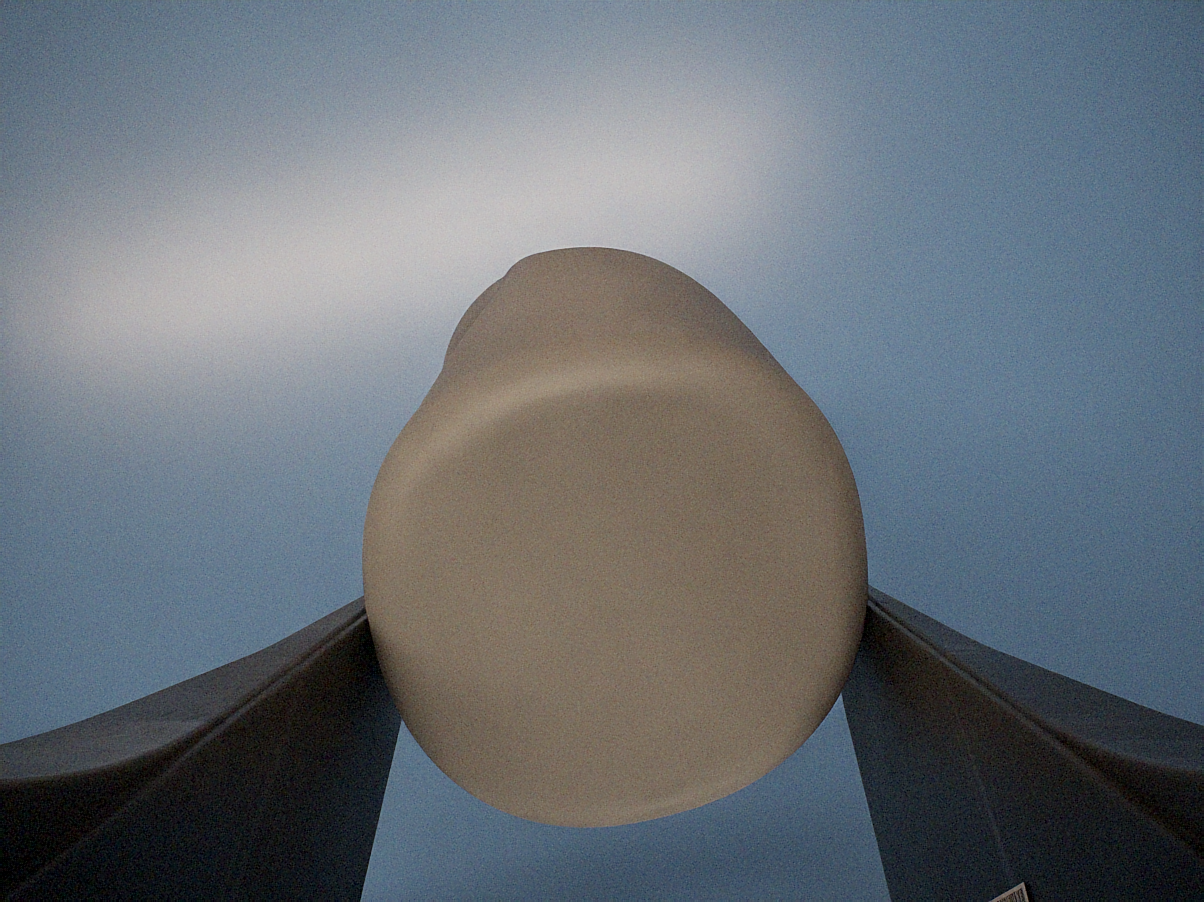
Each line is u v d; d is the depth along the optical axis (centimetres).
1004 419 37.6
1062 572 37.6
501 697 11.9
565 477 11.3
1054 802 7.6
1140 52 37.1
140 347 38.7
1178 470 37.4
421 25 38.1
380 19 38.1
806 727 12.5
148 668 39.0
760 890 38.2
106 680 39.0
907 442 37.7
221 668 9.7
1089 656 37.6
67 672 39.1
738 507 11.5
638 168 37.9
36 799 5.8
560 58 37.9
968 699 9.3
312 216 38.4
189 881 7.5
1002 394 37.5
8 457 39.0
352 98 38.2
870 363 37.7
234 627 38.8
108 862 6.4
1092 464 37.5
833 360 37.8
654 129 37.8
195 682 9.2
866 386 37.7
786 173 37.7
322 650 10.5
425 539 11.4
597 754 12.1
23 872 5.7
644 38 37.8
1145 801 6.5
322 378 38.5
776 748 12.4
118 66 38.6
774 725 12.3
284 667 9.7
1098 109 37.2
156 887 7.0
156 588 38.9
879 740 12.2
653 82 37.8
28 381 38.9
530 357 11.2
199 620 38.9
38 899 5.7
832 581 11.9
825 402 37.8
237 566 38.8
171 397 38.7
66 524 39.0
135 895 6.7
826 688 12.3
